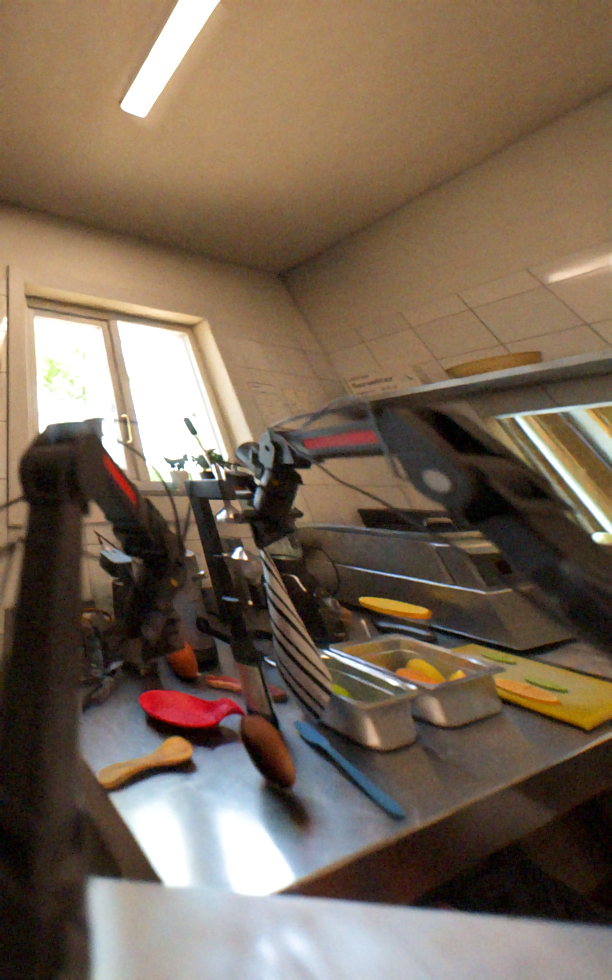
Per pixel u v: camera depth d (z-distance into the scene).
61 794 0.197
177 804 0.384
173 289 1.795
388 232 1.741
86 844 0.197
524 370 1.156
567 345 1.202
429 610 0.820
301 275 2.134
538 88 1.197
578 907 0.723
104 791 0.401
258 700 0.518
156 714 0.530
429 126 1.329
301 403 1.634
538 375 1.173
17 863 0.181
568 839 0.997
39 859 0.172
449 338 1.481
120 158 1.483
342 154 1.447
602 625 0.257
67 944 0.158
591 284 1.173
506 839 0.382
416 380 1.448
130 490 0.427
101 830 0.417
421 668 0.625
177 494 1.158
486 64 1.132
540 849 0.958
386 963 0.231
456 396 1.439
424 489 0.359
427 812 0.377
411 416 0.380
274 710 0.513
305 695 0.511
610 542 1.172
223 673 0.656
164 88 1.219
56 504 0.302
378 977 0.225
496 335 1.358
